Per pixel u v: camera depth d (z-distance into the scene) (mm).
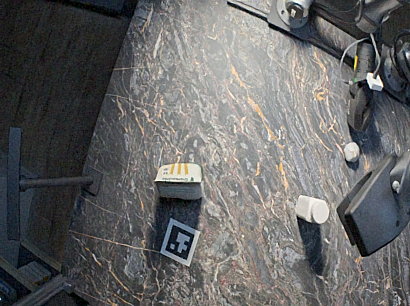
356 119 786
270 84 884
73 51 1657
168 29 892
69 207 1621
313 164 875
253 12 876
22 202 1480
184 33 891
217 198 872
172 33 892
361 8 619
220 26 892
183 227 869
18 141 452
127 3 1523
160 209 872
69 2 1670
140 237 869
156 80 886
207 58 888
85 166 877
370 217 347
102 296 862
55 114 1642
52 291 756
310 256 864
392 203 347
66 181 677
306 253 865
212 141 879
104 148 879
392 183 358
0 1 1680
